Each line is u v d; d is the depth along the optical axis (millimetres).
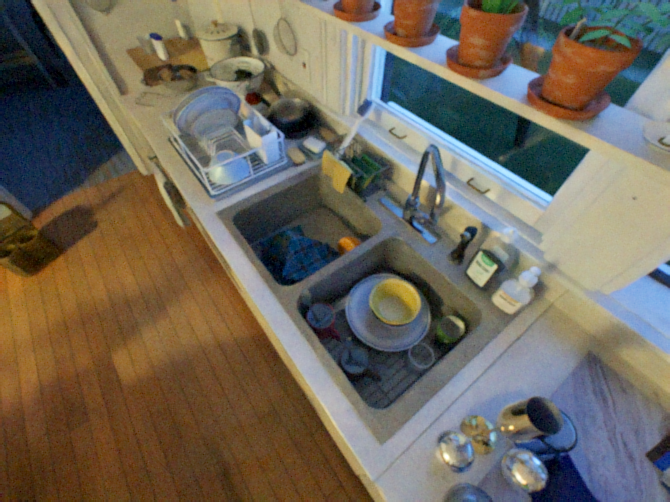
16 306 1851
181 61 1840
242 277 896
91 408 1518
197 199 1090
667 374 686
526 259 838
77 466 1378
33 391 1566
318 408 1150
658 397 696
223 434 1448
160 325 1774
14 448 1420
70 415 1500
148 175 2560
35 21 3271
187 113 1098
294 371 1231
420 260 951
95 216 2287
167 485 1336
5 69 3193
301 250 1128
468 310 879
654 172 443
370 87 1106
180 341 1717
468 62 598
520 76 600
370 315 977
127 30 1916
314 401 1139
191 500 1305
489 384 718
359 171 1078
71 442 1433
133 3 1854
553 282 805
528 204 826
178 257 2059
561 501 575
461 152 940
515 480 555
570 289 753
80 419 1490
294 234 1130
